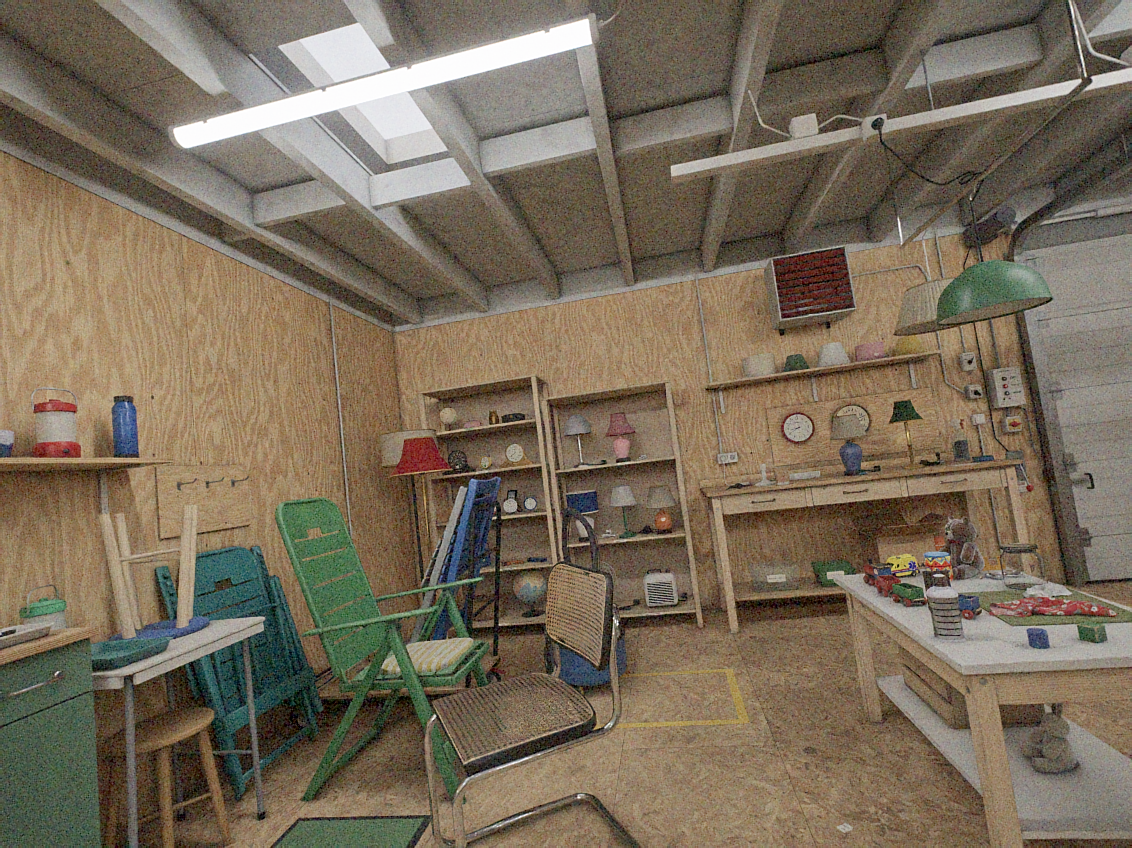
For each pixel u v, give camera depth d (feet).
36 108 5.740
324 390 11.534
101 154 6.569
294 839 6.042
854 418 11.414
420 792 6.715
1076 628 4.697
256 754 6.583
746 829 5.369
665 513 12.334
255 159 8.048
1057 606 5.145
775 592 11.430
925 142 9.850
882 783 5.822
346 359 12.527
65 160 6.800
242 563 8.561
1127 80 6.043
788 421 12.814
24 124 6.387
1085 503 11.646
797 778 6.086
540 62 6.822
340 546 8.252
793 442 12.798
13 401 5.923
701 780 6.265
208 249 8.913
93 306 6.924
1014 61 7.095
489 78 6.989
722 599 12.759
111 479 6.857
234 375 9.106
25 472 5.946
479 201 10.034
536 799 6.282
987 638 4.713
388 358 14.545
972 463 10.747
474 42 6.387
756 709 7.805
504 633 13.144
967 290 5.627
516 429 14.112
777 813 5.548
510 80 7.069
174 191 7.491
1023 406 12.098
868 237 12.866
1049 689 4.250
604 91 7.490
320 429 11.219
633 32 6.523
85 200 7.004
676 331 13.578
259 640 8.252
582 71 6.157
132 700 5.123
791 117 8.606
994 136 9.930
